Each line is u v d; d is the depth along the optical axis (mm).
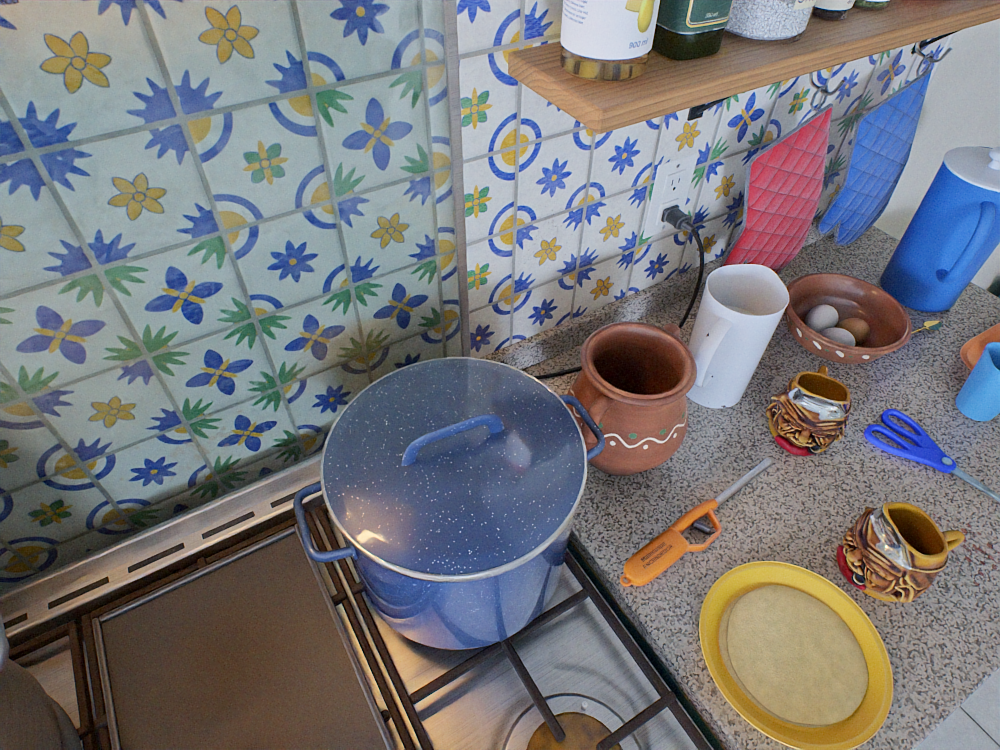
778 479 796
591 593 684
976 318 1010
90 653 636
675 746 612
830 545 734
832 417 767
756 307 844
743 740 594
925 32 676
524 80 589
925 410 876
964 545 733
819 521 755
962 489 787
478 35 569
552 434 589
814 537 741
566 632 688
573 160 728
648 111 537
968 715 1428
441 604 545
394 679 622
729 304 859
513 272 798
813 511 765
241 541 729
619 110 519
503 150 666
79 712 598
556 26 604
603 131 525
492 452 569
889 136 911
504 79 612
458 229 636
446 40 506
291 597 666
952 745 1386
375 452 571
